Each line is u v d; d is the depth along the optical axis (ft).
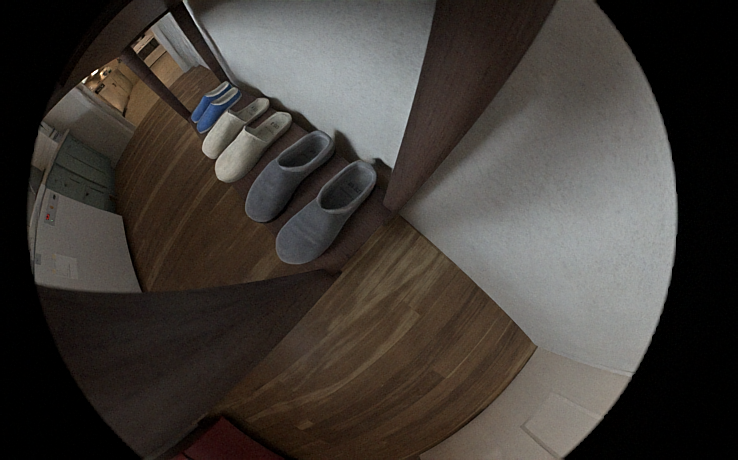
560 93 0.196
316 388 1.578
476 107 0.285
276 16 0.578
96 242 1.099
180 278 1.933
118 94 2.992
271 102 1.931
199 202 2.174
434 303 1.773
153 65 5.456
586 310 0.407
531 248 0.701
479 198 0.827
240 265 1.955
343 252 1.302
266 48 0.931
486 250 1.127
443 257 1.880
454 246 1.533
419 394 1.490
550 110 0.259
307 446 1.242
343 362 1.665
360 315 1.790
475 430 0.960
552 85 0.202
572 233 0.406
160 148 2.566
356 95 0.889
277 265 1.942
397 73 0.591
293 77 1.116
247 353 0.201
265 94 1.821
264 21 0.648
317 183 1.425
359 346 1.707
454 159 0.770
